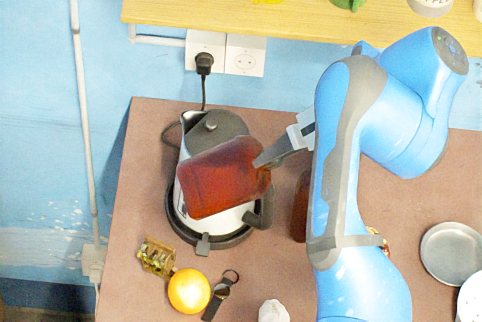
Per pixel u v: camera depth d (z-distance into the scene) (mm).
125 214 2146
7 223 2720
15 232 2749
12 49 2225
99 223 2688
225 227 2080
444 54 1397
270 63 2196
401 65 1425
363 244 1291
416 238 2150
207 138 1976
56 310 3036
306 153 2247
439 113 1395
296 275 2092
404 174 1412
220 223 2068
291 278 2088
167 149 2235
